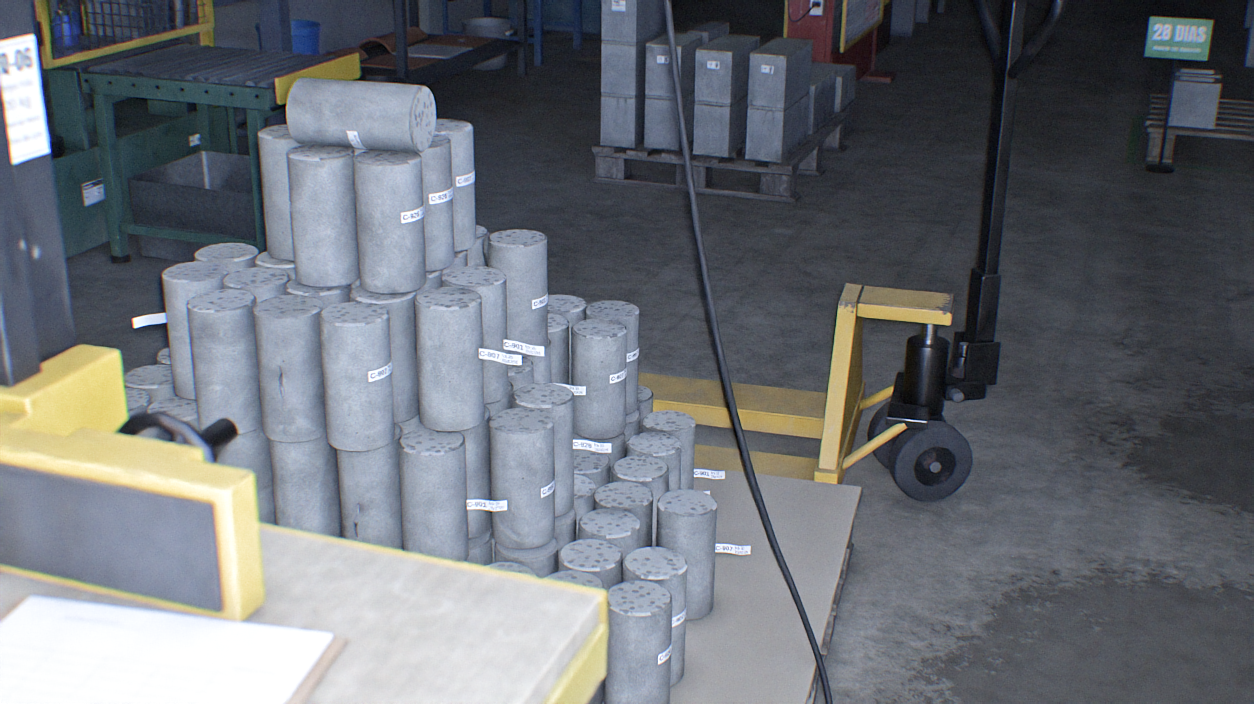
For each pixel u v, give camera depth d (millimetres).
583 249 4951
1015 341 4195
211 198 4627
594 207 5435
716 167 5589
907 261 4879
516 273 2458
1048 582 2931
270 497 2298
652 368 3965
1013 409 3740
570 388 2613
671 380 3665
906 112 7068
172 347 2305
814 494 2933
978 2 3122
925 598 2870
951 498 3271
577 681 956
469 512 2310
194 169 5044
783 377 3918
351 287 2253
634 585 2203
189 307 2145
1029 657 2678
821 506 2885
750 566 2662
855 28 7376
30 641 921
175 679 885
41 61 4462
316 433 2189
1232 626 2787
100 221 4767
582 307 2760
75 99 4598
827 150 6299
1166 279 4740
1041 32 2843
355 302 2169
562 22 8563
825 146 6302
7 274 1098
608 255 4893
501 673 905
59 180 4560
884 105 7212
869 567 2979
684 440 2741
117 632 932
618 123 5683
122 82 4512
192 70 4546
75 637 926
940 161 6167
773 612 2516
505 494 2270
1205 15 10183
